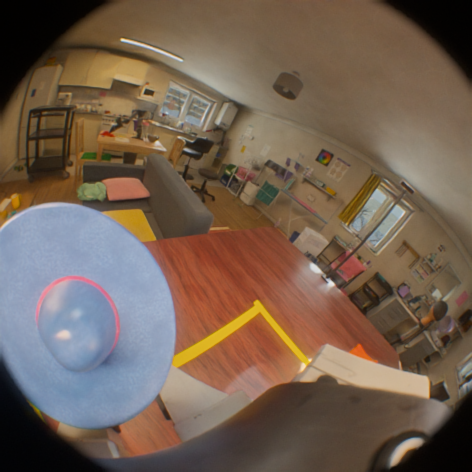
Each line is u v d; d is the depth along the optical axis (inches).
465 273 39.38
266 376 11.80
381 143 53.90
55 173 48.09
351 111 48.12
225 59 51.66
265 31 23.65
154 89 82.39
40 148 40.29
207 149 115.62
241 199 147.45
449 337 37.05
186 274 17.43
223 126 152.32
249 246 28.92
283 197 132.20
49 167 39.55
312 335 18.46
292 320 19.29
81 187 33.15
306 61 32.51
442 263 54.45
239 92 100.97
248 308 17.84
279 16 15.11
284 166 127.26
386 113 32.63
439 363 35.75
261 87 74.30
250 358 12.84
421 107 17.24
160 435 4.38
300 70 39.87
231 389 9.71
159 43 38.96
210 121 148.29
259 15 16.41
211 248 23.31
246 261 24.96
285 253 33.71
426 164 35.85
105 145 46.85
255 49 36.25
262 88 75.25
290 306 21.34
